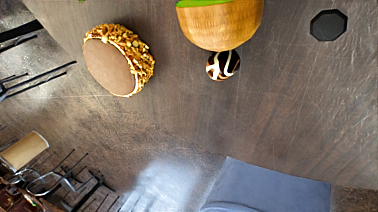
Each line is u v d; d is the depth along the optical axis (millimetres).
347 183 200
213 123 242
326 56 149
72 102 2573
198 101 234
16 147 3775
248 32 126
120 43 201
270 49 165
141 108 293
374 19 126
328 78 157
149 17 202
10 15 2133
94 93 2202
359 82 148
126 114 2132
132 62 209
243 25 119
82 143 3202
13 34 1314
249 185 746
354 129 169
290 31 151
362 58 140
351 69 146
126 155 2684
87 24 250
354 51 140
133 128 2221
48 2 261
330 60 149
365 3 124
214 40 126
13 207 7254
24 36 2235
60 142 3699
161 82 245
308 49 152
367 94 150
